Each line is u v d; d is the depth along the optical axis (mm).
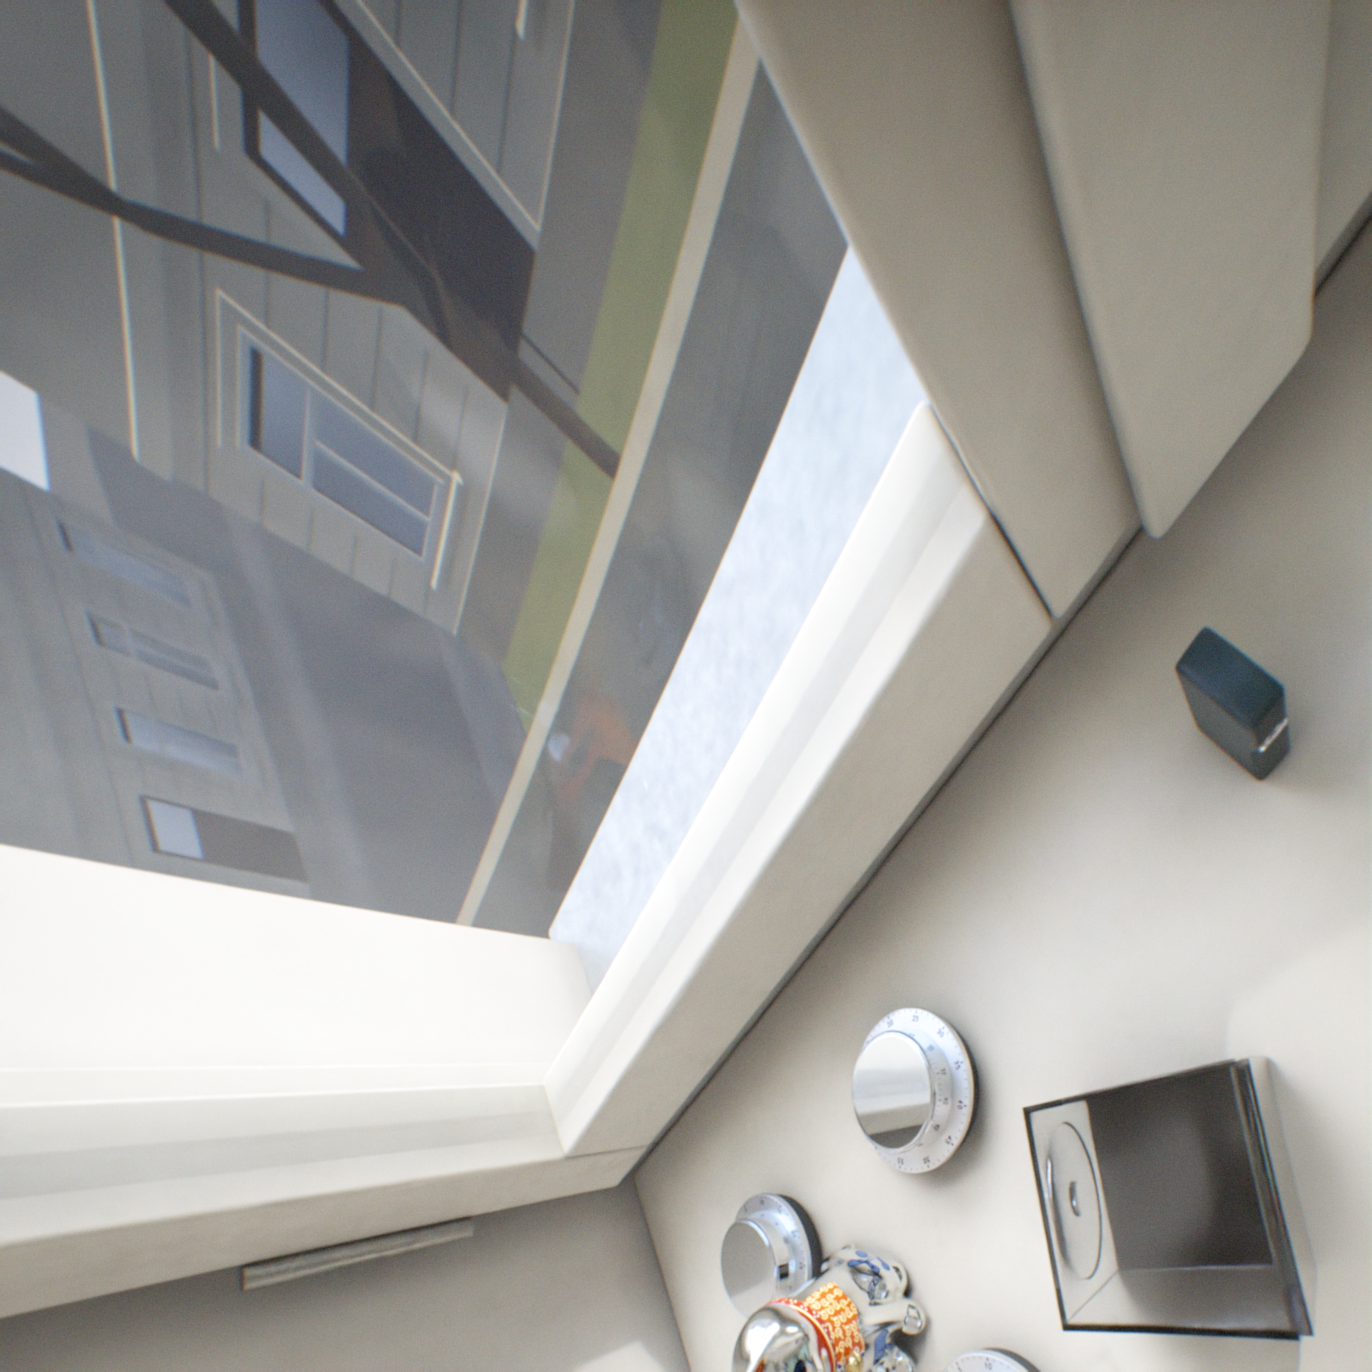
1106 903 303
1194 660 230
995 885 339
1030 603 260
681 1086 434
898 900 379
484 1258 463
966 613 247
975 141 157
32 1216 282
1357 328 252
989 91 154
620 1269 529
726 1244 430
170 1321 359
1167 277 185
